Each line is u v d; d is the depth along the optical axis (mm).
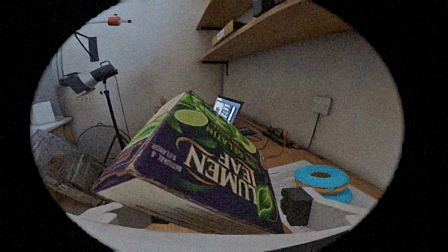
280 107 807
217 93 1701
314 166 312
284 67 730
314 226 62
